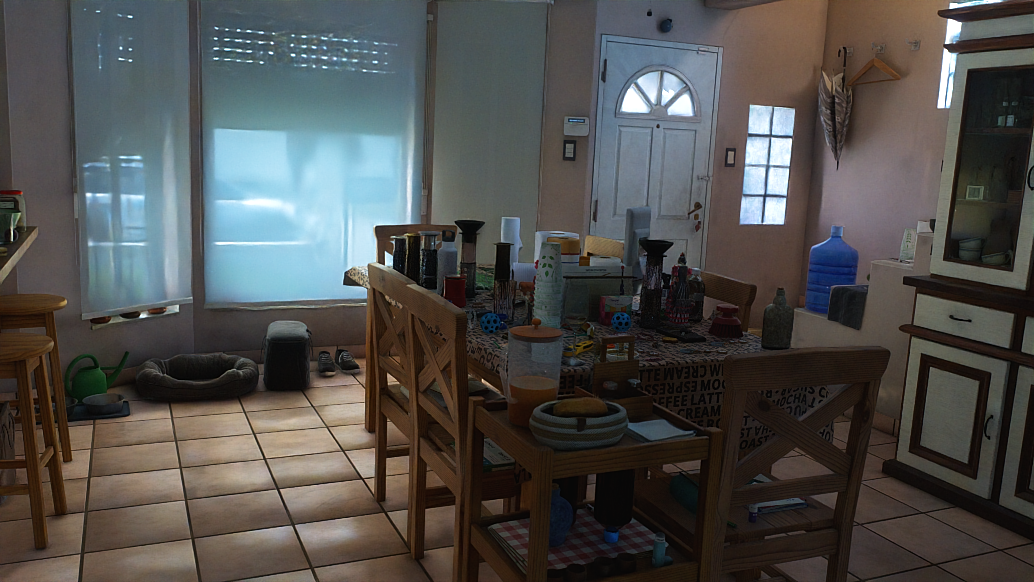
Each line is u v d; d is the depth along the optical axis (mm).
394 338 2988
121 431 3930
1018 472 3283
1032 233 3246
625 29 5172
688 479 2332
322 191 5130
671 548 2082
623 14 5150
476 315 2948
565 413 1900
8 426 3233
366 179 5226
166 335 4844
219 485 3384
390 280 2920
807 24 5720
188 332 4972
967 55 3476
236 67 4818
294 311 5223
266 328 5172
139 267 4593
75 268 4324
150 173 4580
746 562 2127
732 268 5807
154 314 4776
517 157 5256
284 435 3978
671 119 5404
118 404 4159
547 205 5307
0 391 4127
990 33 3400
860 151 5541
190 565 2753
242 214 4964
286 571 2747
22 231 3605
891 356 4405
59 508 3055
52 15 4067
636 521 2185
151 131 4554
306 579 2701
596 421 1832
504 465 2482
